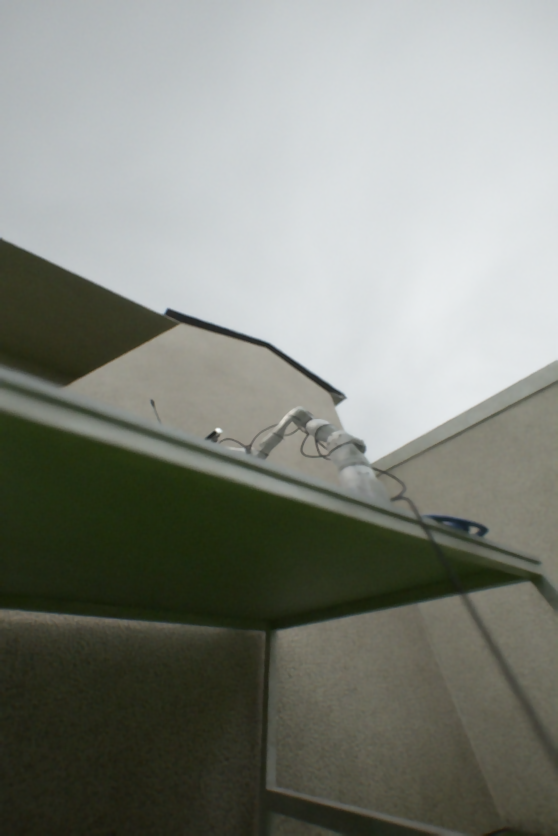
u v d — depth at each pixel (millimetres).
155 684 984
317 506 429
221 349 4208
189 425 2292
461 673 1565
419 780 1145
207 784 865
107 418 340
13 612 951
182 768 866
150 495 471
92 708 871
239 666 1149
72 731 819
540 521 1695
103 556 672
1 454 387
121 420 342
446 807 1118
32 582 816
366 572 784
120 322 4244
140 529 566
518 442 2072
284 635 1337
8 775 717
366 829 657
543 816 1126
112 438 322
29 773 733
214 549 648
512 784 1225
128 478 433
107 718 870
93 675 928
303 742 1058
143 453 330
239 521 545
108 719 870
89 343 4490
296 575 796
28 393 310
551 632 1399
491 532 1861
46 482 439
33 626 949
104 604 1020
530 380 2271
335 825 701
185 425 2265
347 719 1190
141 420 359
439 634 1749
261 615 1192
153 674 1002
